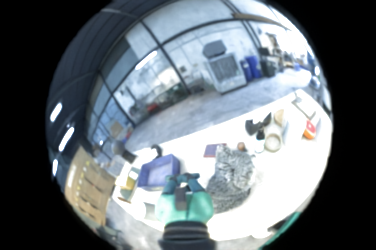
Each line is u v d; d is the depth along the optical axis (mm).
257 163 261
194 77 4286
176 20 2272
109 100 5209
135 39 2821
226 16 1739
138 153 801
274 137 279
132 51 3301
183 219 64
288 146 191
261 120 344
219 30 2512
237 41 2718
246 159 148
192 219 64
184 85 4445
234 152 169
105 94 4971
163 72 4200
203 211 81
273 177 174
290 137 174
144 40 2967
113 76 4153
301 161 103
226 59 2228
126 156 672
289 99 318
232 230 102
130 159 697
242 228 90
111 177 1253
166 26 2516
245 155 157
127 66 3846
